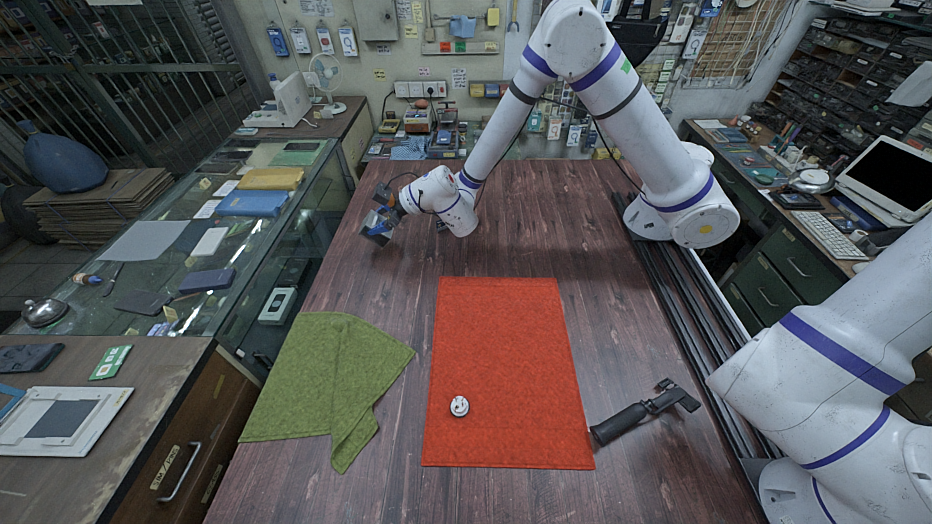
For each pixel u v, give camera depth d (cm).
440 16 175.4
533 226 127.9
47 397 73.0
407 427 77.7
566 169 156.6
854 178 137.2
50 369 79.7
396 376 86.1
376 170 159.0
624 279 108.4
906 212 123.3
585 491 68.4
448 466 72.0
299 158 149.3
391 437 76.3
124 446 67.6
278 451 74.6
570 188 145.5
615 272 110.6
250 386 100.6
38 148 199.0
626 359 88.7
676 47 183.3
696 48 176.7
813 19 173.0
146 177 231.3
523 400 81.2
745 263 167.0
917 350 47.1
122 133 230.0
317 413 79.9
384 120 210.1
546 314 98.8
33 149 198.1
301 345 92.9
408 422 78.5
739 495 67.5
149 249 108.9
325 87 180.3
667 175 82.5
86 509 60.3
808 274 132.7
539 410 79.5
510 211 134.7
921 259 46.1
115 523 63.0
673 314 95.0
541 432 76.1
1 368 79.1
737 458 71.3
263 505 67.7
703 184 82.8
